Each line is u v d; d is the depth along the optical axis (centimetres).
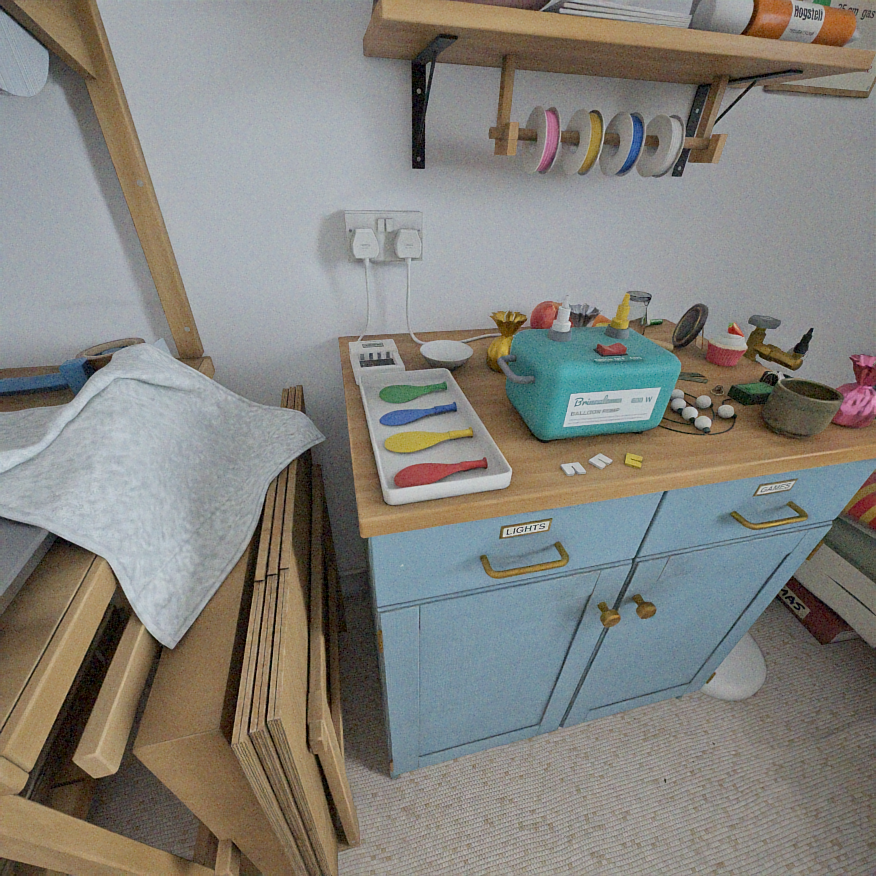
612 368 52.4
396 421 60.9
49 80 60.0
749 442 60.6
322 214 77.2
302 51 64.4
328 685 97.1
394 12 47.3
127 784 96.5
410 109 71.6
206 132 67.1
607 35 53.0
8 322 75.1
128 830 90.1
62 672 34.9
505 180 81.2
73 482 46.3
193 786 46.3
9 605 37.9
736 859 89.3
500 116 65.5
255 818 55.7
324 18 63.0
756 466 57.0
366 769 100.3
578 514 55.4
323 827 64.3
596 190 86.3
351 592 138.1
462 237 85.3
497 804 95.6
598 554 62.0
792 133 89.2
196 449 64.3
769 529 70.0
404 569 53.3
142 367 62.3
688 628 85.3
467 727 87.2
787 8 58.2
